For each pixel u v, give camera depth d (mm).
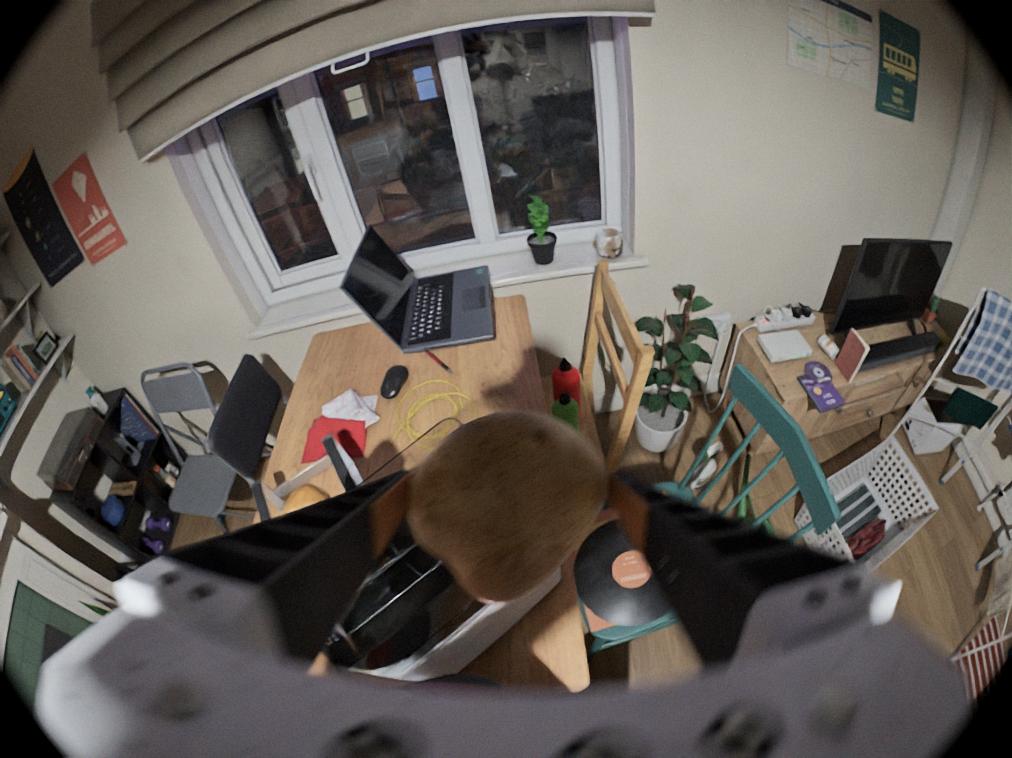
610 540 988
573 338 1528
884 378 1297
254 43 611
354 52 712
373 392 1087
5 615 404
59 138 612
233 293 1240
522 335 1154
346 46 696
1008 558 543
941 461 1193
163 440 1780
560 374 1126
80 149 686
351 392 1055
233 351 1430
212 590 52
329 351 1251
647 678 1038
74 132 631
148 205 928
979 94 479
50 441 1099
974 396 827
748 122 929
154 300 1195
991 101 445
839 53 686
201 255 1110
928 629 737
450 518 142
